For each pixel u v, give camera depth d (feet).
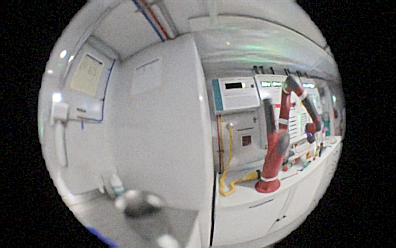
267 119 1.573
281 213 0.684
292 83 1.175
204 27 1.434
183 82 1.504
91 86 1.233
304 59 1.387
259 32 1.347
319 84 2.319
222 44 2.064
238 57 2.410
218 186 2.037
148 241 0.296
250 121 2.962
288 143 1.146
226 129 3.124
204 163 1.274
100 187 0.888
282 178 1.250
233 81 2.648
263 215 0.900
